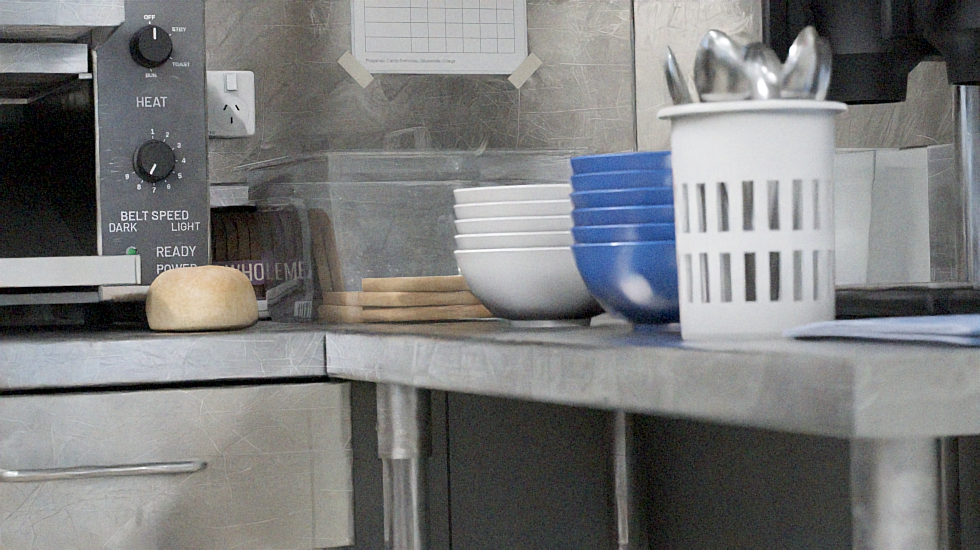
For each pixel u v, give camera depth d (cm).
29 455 183.3
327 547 191.9
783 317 136.5
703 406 124.3
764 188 136.2
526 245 176.8
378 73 267.7
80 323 250.3
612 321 192.2
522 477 273.9
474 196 179.2
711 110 136.4
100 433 185.3
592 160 156.8
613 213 155.5
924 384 110.2
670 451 272.6
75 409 184.6
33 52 204.1
